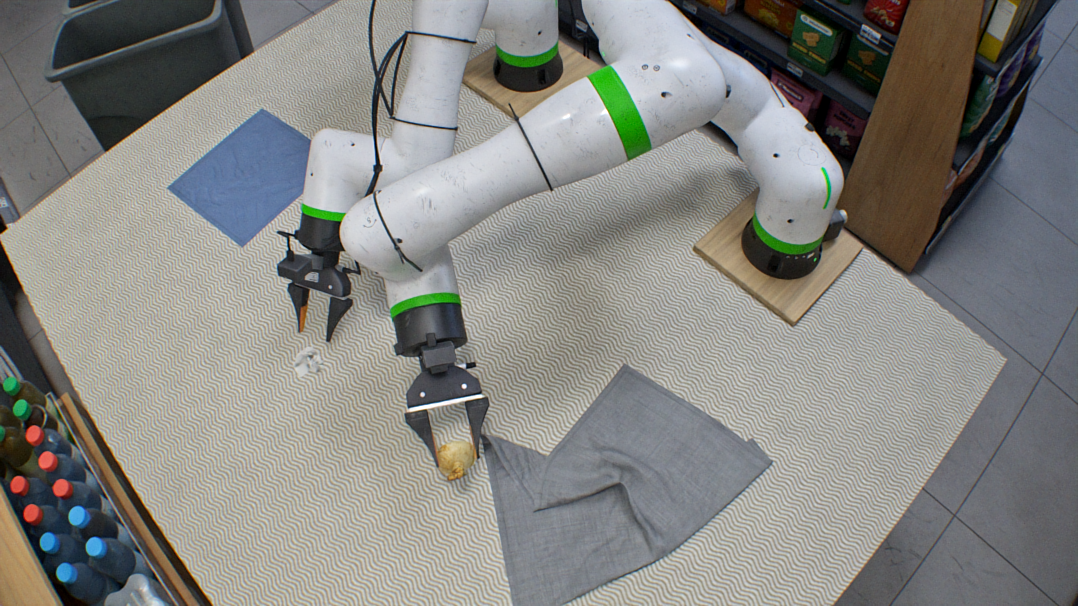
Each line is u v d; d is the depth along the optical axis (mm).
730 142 2696
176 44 1816
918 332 1396
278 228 1559
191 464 1289
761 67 2398
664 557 1196
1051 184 2594
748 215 1526
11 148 2836
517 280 1478
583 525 1227
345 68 1812
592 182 1600
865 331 1401
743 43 2370
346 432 1321
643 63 983
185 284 1492
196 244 1545
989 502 1974
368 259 1026
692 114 993
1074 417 2093
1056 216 2512
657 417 1323
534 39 1610
